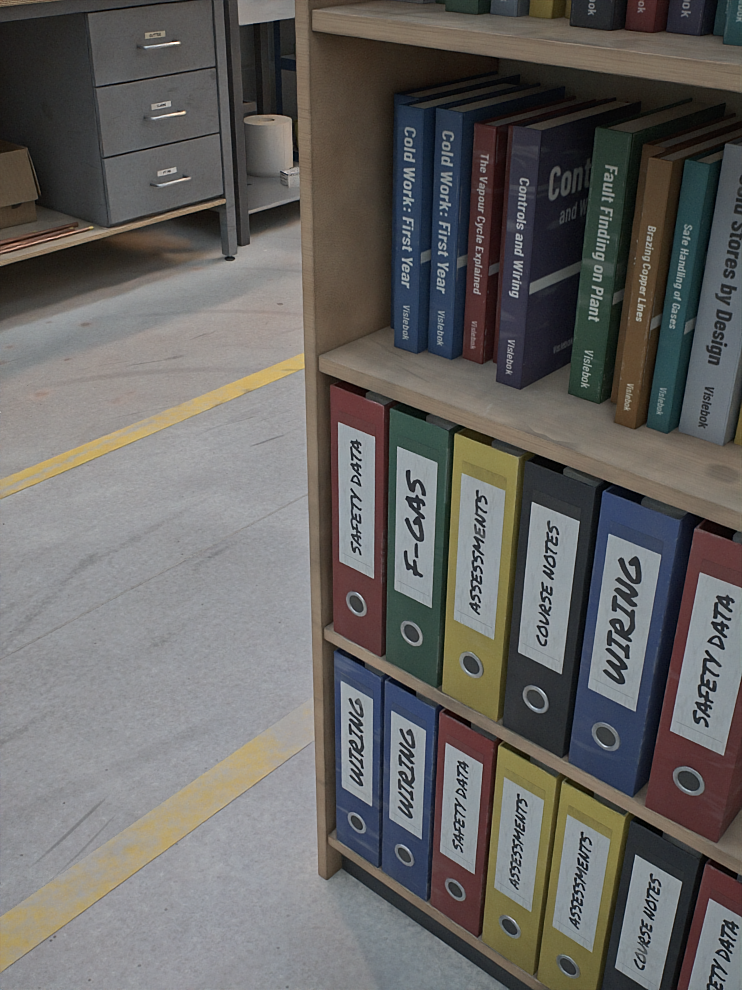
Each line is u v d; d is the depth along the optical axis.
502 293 1.059
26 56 3.373
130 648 2.010
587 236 1.001
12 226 3.445
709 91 1.076
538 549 1.060
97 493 2.481
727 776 1.014
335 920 1.508
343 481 1.214
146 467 2.583
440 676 1.241
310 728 1.831
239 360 3.109
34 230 3.411
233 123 3.753
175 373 3.033
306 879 1.567
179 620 2.082
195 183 3.601
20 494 2.475
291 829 1.646
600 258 1.001
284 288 3.603
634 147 0.945
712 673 0.978
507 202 1.059
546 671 1.117
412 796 1.355
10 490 2.489
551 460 1.063
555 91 1.124
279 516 2.400
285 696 1.899
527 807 1.217
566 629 1.076
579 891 1.213
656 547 0.967
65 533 2.338
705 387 0.980
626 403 1.013
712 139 0.973
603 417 1.040
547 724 1.146
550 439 1.002
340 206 1.109
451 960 1.455
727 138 0.977
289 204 4.419
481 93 1.117
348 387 1.191
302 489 2.499
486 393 1.084
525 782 1.203
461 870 1.346
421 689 1.259
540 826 1.215
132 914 1.515
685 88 1.090
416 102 1.073
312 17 0.994
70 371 3.042
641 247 0.942
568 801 1.169
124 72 3.263
